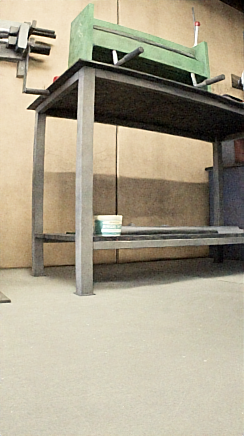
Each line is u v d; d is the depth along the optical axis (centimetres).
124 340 80.3
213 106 173.1
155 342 78.6
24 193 218.2
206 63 173.3
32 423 41.2
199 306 114.6
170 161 277.2
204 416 43.6
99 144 245.6
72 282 166.0
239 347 72.1
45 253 224.8
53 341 78.2
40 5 220.9
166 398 50.1
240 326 88.5
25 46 132.9
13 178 214.5
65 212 232.3
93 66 136.6
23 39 132.3
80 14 145.9
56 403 47.8
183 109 192.6
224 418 42.4
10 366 61.1
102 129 246.9
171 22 282.8
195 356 68.5
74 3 234.8
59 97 161.6
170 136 277.8
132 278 180.6
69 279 175.3
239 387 52.1
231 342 76.0
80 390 52.9
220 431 39.0
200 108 189.5
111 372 61.0
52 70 227.2
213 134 245.9
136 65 157.5
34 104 181.3
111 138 250.5
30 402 47.4
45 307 112.7
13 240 214.1
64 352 71.1
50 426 40.8
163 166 273.6
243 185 257.9
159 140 272.1
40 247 184.2
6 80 210.8
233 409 44.8
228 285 153.7
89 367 63.2
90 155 136.5
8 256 212.2
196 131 239.6
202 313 104.9
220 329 87.0
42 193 185.2
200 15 302.4
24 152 218.1
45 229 225.1
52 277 180.8
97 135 244.9
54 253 228.0
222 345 74.3
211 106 173.3
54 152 228.6
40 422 41.7
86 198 135.5
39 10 220.7
